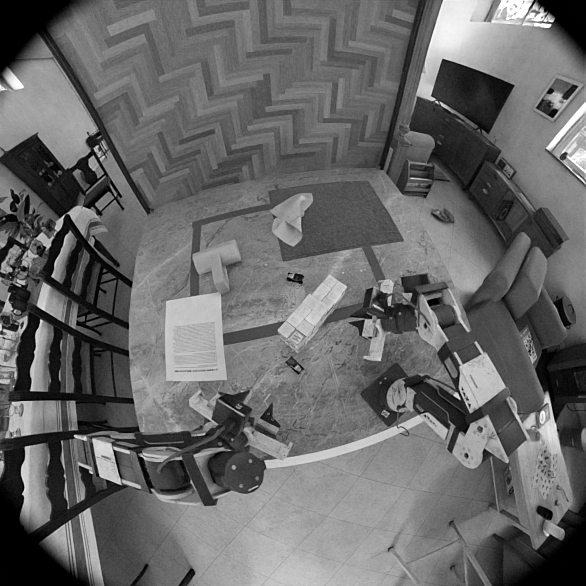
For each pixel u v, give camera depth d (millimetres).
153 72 308
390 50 380
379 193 901
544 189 1086
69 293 707
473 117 1435
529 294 613
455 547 496
